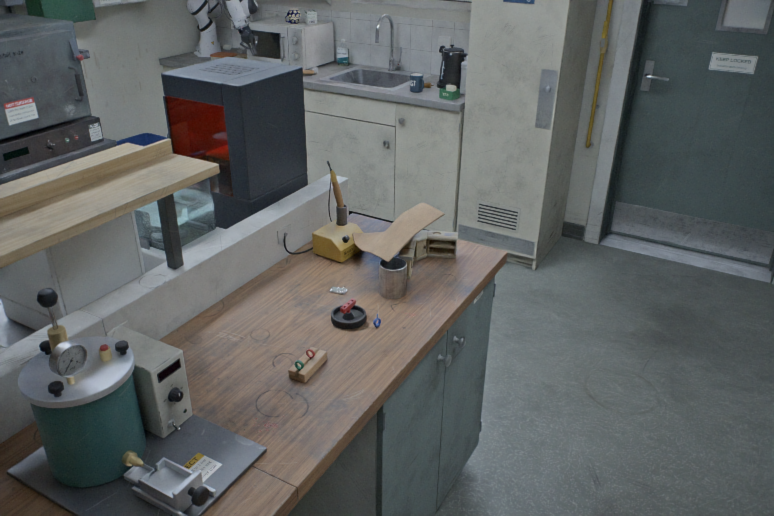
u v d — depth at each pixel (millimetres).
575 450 2546
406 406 1676
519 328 3286
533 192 3605
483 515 2268
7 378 1296
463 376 2052
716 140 3727
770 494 2366
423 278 1902
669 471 2457
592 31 3649
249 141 1938
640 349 3139
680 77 3688
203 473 1225
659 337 3230
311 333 1649
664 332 3269
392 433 1636
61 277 1511
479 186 3755
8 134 3120
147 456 1262
